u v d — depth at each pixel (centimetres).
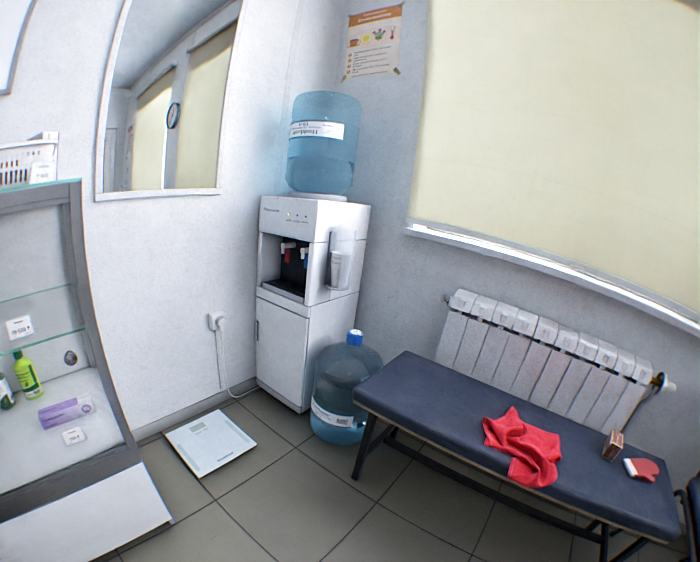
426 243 112.7
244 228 112.3
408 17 79.7
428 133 95.9
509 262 93.4
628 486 44.8
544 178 75.1
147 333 94.5
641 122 44.0
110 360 85.3
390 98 101.1
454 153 92.6
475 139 85.7
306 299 107.7
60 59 35.8
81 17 31.7
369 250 130.6
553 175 72.7
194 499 84.0
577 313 80.7
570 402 78.6
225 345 125.8
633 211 57.2
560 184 72.0
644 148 47.0
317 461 109.1
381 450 117.3
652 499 38.0
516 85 68.1
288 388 129.3
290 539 76.4
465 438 68.1
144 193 75.3
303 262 119.7
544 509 83.4
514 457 60.4
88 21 34.1
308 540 76.8
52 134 40.7
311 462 108.3
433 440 72.1
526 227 84.5
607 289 68.3
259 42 77.9
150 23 47.6
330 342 128.3
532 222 82.6
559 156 68.9
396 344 134.5
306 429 125.4
